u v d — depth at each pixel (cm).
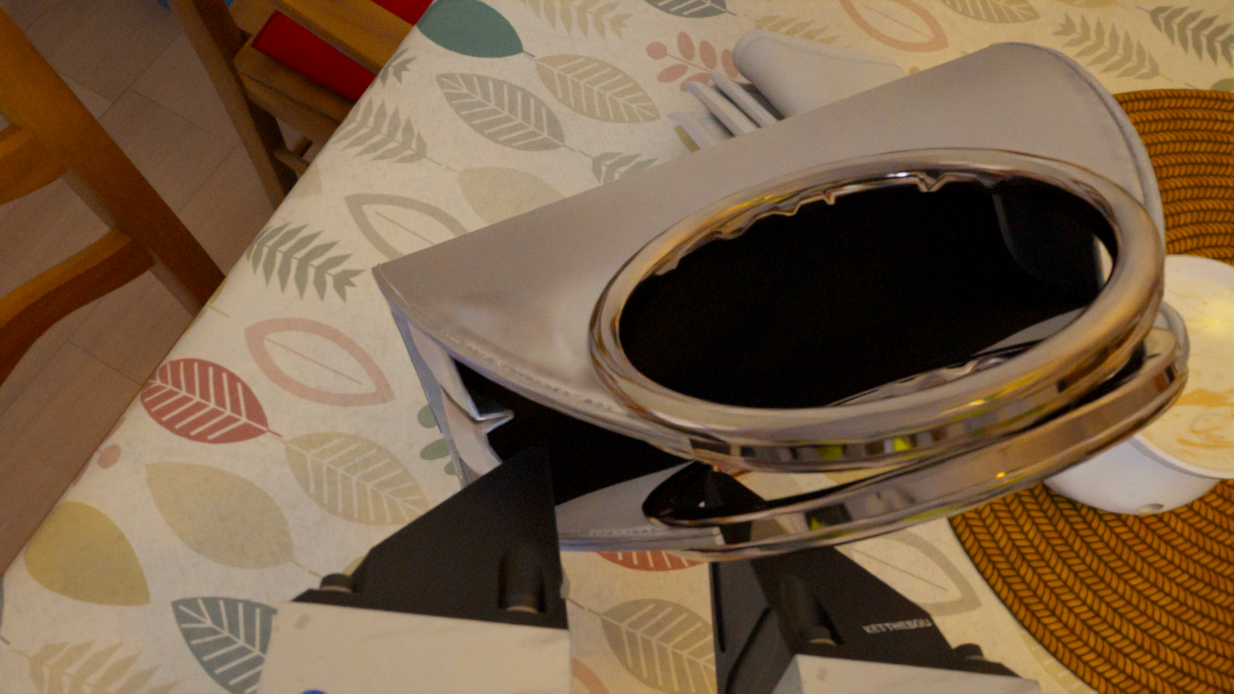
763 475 49.4
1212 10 62.0
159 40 150.2
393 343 51.0
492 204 54.3
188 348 50.4
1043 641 46.6
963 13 61.0
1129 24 61.3
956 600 47.5
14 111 58.6
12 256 135.8
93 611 45.2
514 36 58.4
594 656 45.8
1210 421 41.4
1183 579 47.9
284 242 52.7
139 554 46.3
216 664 44.8
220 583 46.1
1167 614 47.3
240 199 140.8
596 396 17.8
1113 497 43.8
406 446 49.1
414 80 56.9
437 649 14.2
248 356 50.2
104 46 149.3
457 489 48.4
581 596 46.8
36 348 131.0
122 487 47.4
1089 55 60.2
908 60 59.4
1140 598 47.5
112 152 65.8
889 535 48.6
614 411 17.3
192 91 147.1
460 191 54.4
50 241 136.9
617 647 46.0
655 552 47.7
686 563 47.6
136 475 47.6
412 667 13.9
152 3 152.7
